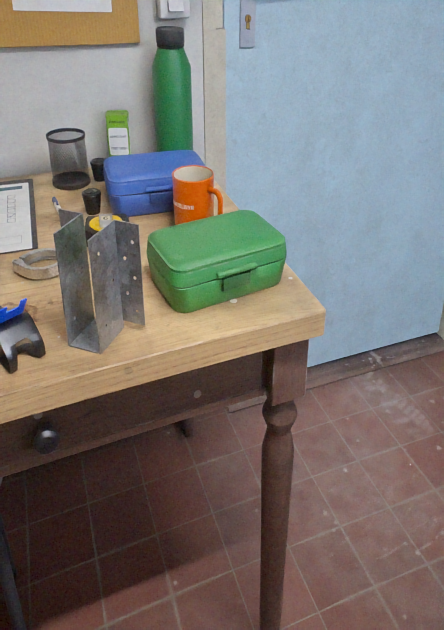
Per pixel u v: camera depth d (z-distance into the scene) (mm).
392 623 1284
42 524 1474
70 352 765
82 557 1400
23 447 786
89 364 744
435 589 1350
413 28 1575
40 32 1195
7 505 1522
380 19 1525
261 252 863
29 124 1267
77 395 741
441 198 1864
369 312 1946
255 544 1428
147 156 1180
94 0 1209
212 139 1445
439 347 2079
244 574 1365
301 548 1422
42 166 1313
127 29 1256
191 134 1312
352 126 1623
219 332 804
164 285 848
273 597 1130
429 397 1875
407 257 1912
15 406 713
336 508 1517
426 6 1564
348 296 1880
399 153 1726
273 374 888
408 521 1492
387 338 2032
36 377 724
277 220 1651
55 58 1236
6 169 1286
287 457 981
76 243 754
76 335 787
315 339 1899
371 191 1743
